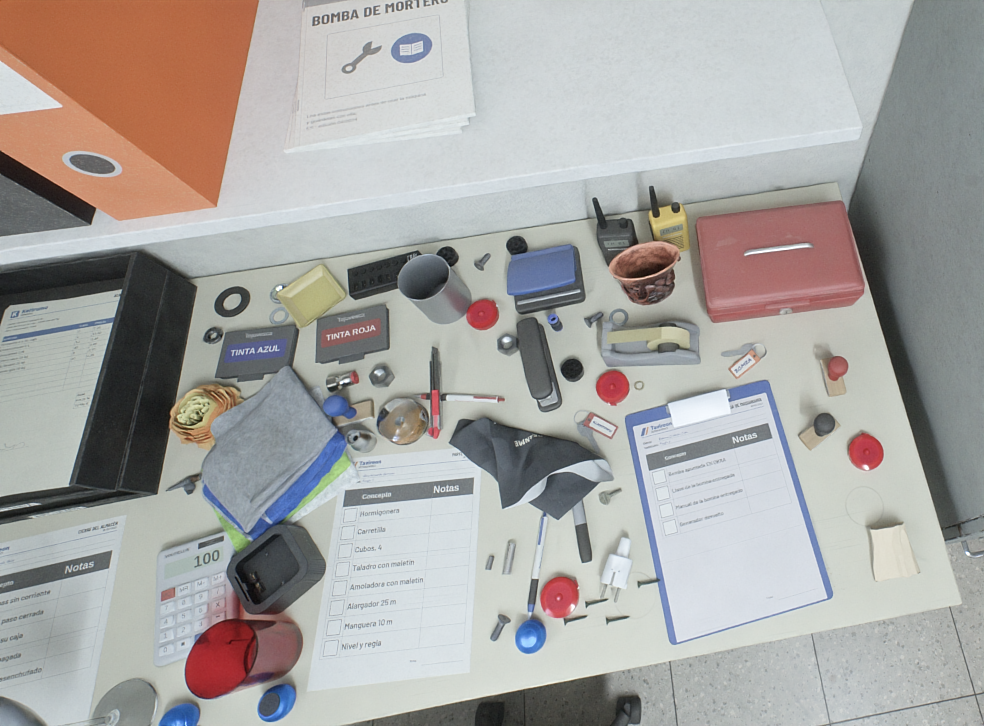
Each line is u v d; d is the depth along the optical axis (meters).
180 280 1.077
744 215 1.072
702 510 0.943
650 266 1.072
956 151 0.791
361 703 0.845
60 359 0.981
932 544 0.924
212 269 1.121
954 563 1.586
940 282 0.903
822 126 0.554
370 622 0.886
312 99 0.553
